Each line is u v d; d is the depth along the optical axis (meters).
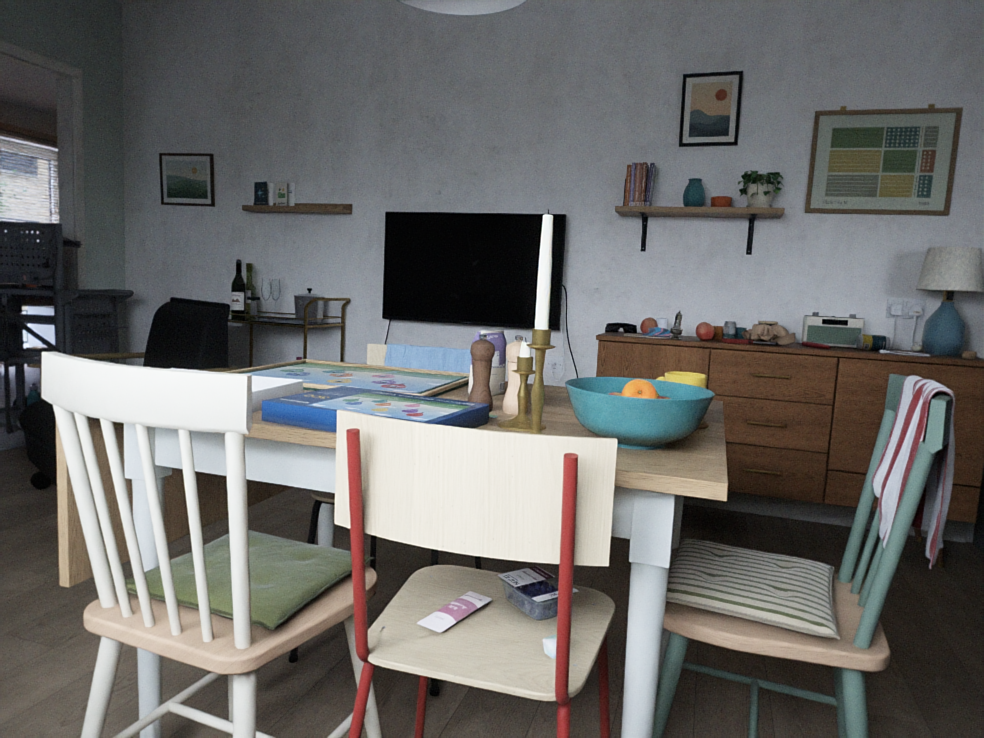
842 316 3.054
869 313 3.020
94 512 1.093
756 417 2.796
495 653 1.039
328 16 3.694
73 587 2.151
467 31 3.464
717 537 2.886
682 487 0.959
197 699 1.617
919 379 1.256
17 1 3.509
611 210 3.324
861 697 1.110
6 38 3.472
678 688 1.760
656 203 3.256
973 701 1.767
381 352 2.063
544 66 3.360
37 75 5.743
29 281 3.454
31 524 2.655
